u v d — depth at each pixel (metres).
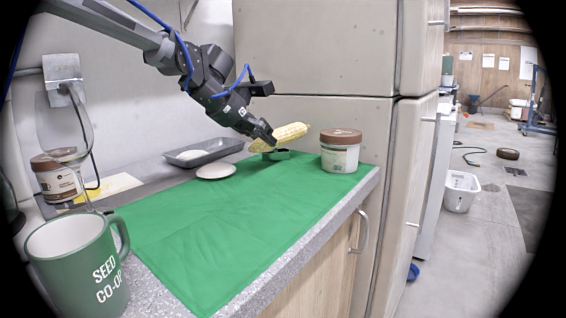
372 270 0.718
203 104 0.457
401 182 0.601
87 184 0.536
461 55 6.835
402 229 0.632
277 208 0.420
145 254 0.310
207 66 0.428
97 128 0.614
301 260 0.328
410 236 0.854
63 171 0.434
